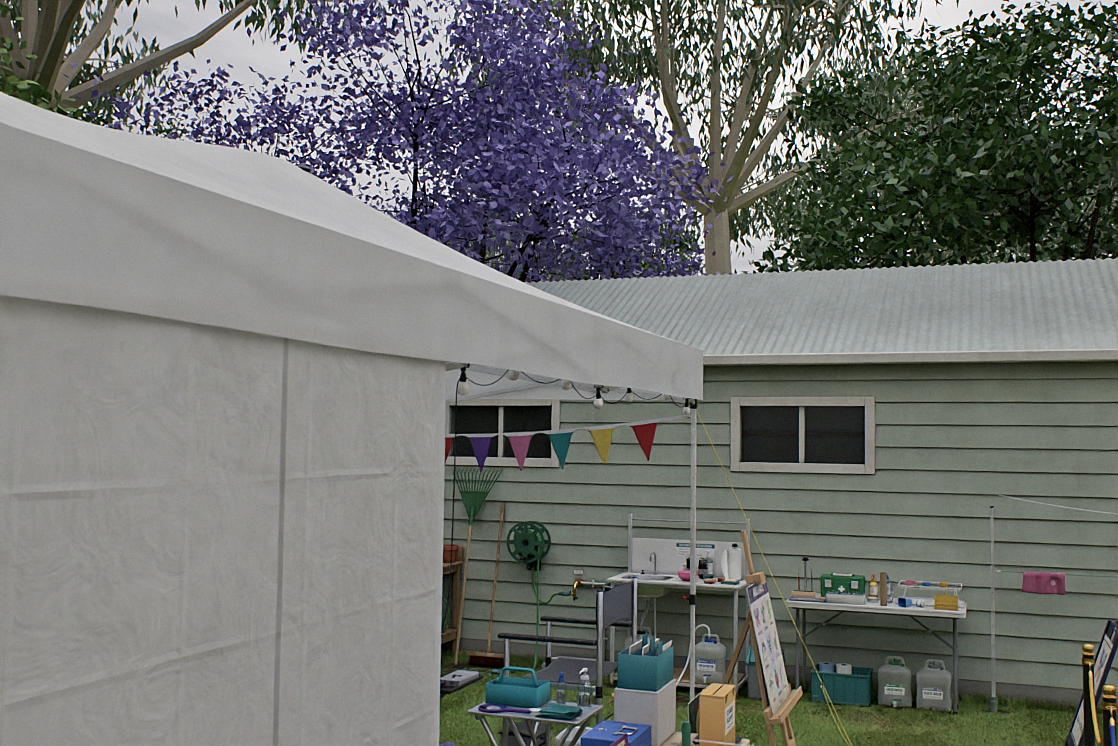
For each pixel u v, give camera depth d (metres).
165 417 2.088
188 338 2.151
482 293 3.370
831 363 8.271
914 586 7.708
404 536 2.944
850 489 8.291
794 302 9.529
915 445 8.146
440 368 3.148
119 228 1.953
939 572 8.044
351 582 2.696
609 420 8.987
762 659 4.416
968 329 8.436
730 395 8.653
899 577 8.135
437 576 3.119
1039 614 7.801
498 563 9.269
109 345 1.954
